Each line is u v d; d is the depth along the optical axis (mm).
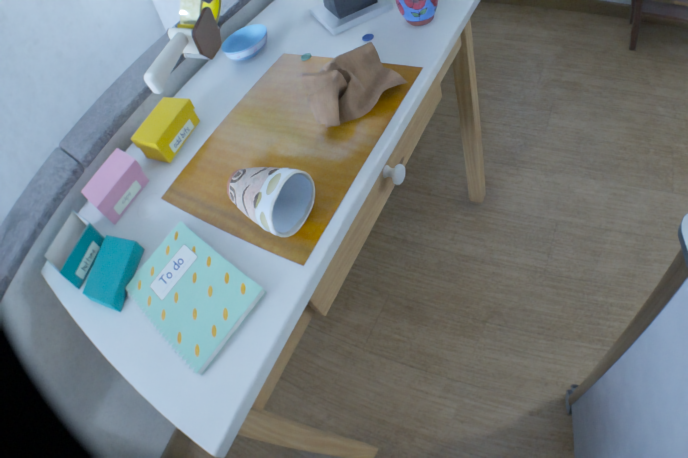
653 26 2040
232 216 559
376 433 903
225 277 475
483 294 1182
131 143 746
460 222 1378
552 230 1303
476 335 1091
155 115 680
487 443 854
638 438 378
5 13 943
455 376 1009
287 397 990
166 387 368
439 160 1584
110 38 1512
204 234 541
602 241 1242
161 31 1797
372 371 1043
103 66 1503
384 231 1390
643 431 367
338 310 1195
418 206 1447
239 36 896
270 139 667
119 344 407
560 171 1467
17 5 994
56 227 562
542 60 1933
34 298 486
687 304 314
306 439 543
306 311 549
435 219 1400
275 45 888
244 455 841
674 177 1360
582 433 680
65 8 1240
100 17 1434
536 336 1061
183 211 576
